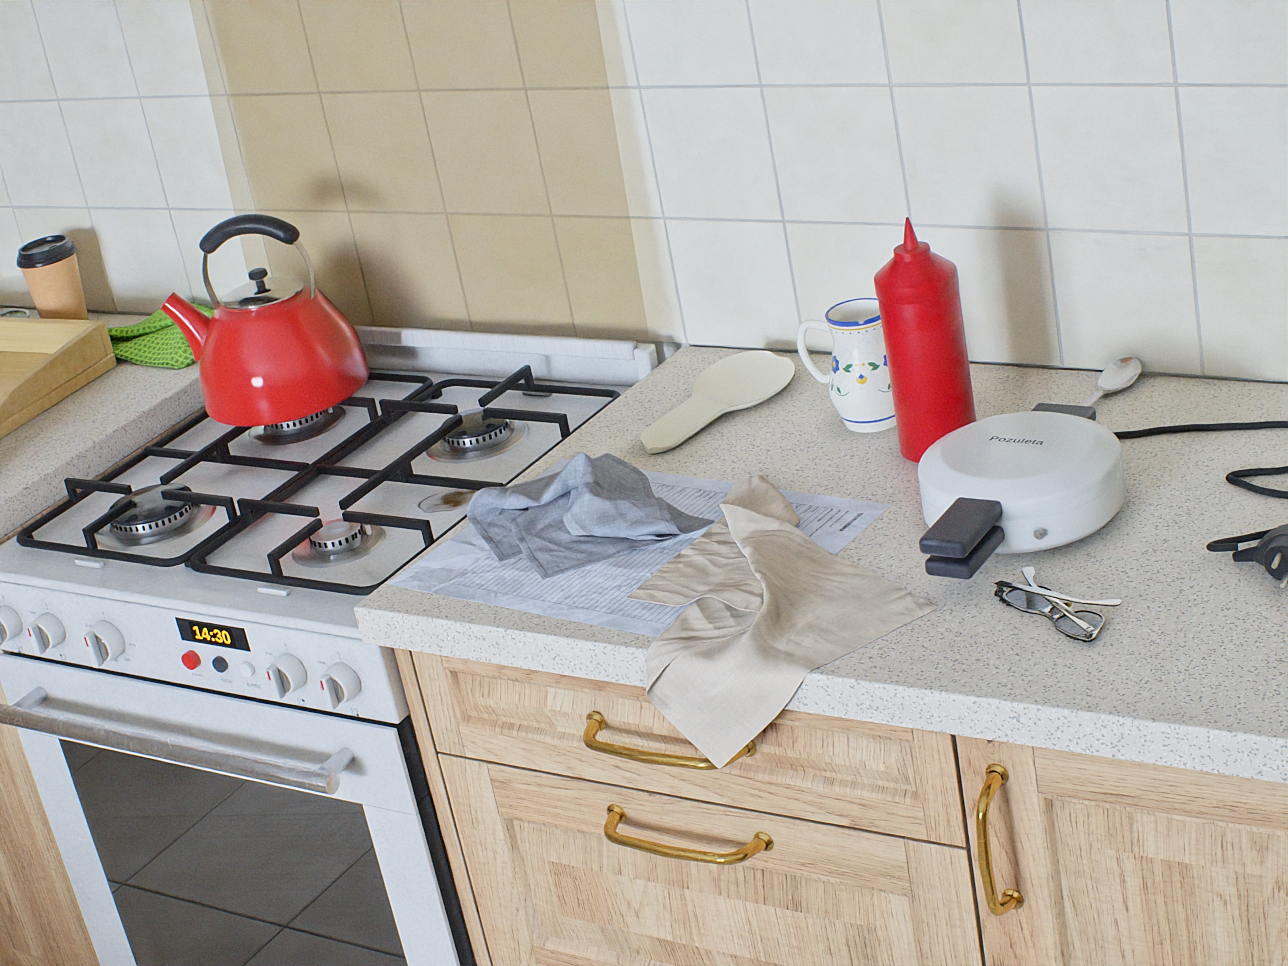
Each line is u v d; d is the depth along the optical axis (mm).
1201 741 1720
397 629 2145
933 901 1996
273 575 2319
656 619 2033
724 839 2099
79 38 2916
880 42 2310
